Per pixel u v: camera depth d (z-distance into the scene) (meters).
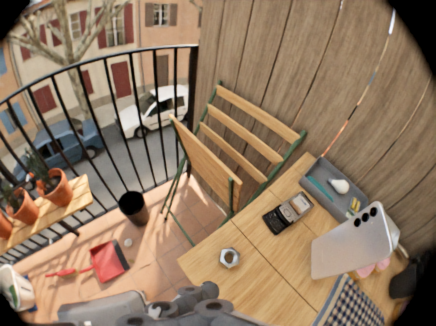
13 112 0.280
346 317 0.144
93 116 0.548
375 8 0.109
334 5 0.187
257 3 0.330
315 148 0.424
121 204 0.924
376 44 0.166
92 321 0.410
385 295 0.149
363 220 0.149
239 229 0.267
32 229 0.397
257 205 0.303
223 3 0.409
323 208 0.312
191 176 1.389
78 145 4.584
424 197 0.161
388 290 0.155
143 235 0.994
